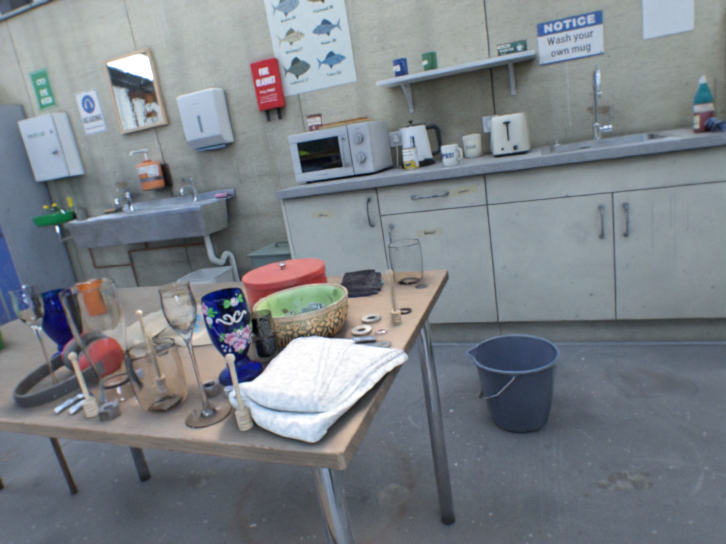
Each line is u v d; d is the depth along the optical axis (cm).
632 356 210.4
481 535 132.4
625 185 197.2
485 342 186.9
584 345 227.4
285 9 281.6
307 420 61.3
